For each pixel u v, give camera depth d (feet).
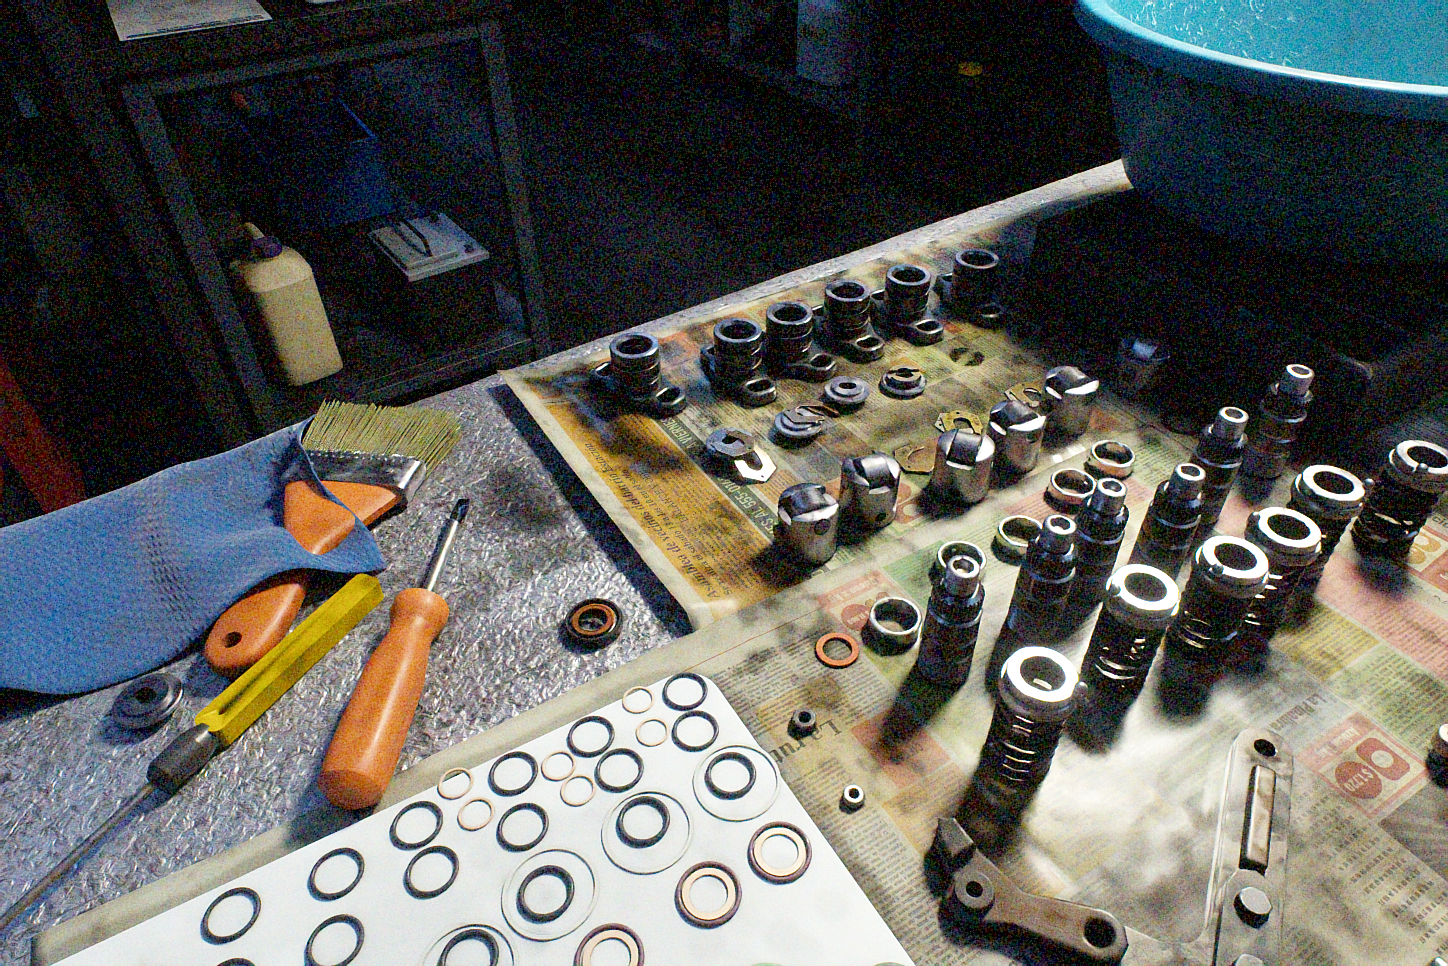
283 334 5.892
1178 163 2.036
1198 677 1.402
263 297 5.712
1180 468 1.441
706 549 1.627
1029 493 1.729
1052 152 8.265
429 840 1.204
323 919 1.132
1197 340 1.950
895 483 1.616
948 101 9.045
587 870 1.174
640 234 9.303
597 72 13.345
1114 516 1.418
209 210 7.576
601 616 1.522
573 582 1.581
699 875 1.163
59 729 1.371
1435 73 2.385
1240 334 1.863
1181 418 1.896
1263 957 1.061
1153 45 1.851
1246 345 1.861
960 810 1.242
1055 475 1.722
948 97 9.027
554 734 1.329
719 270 8.694
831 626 1.491
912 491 1.736
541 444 1.875
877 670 1.422
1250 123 1.827
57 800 1.282
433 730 1.359
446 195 10.116
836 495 1.733
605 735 1.326
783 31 12.063
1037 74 8.945
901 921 1.132
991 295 2.216
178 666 1.457
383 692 1.310
